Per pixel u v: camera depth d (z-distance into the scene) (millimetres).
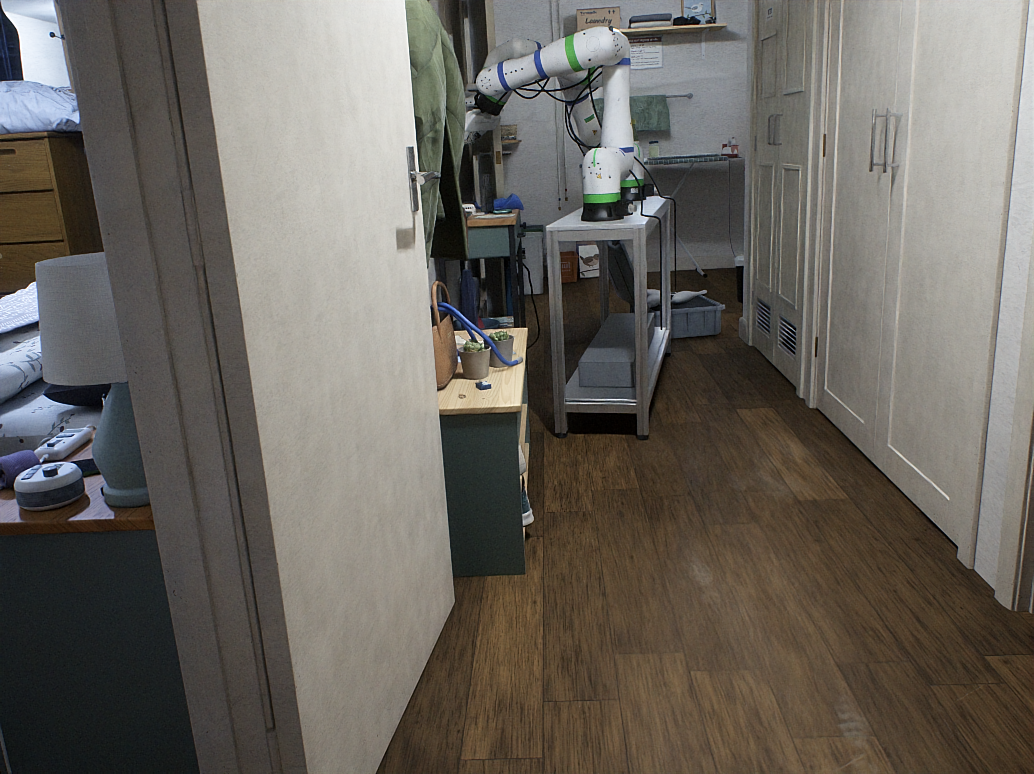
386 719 1615
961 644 1850
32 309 2526
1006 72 1870
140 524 1329
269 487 1155
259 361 1129
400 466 1706
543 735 1643
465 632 2003
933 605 2003
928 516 2416
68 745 1459
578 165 6826
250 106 1109
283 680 1229
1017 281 1893
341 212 1411
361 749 1486
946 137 2223
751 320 4433
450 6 4348
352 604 1449
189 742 1450
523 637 1969
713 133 6729
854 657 1826
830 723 1630
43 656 1413
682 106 6681
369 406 1535
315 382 1305
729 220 6843
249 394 1112
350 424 1444
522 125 6757
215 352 1108
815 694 1715
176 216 1056
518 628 2007
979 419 2058
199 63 1004
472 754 1602
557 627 2002
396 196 1691
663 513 2567
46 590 1379
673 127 6726
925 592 2060
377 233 1582
